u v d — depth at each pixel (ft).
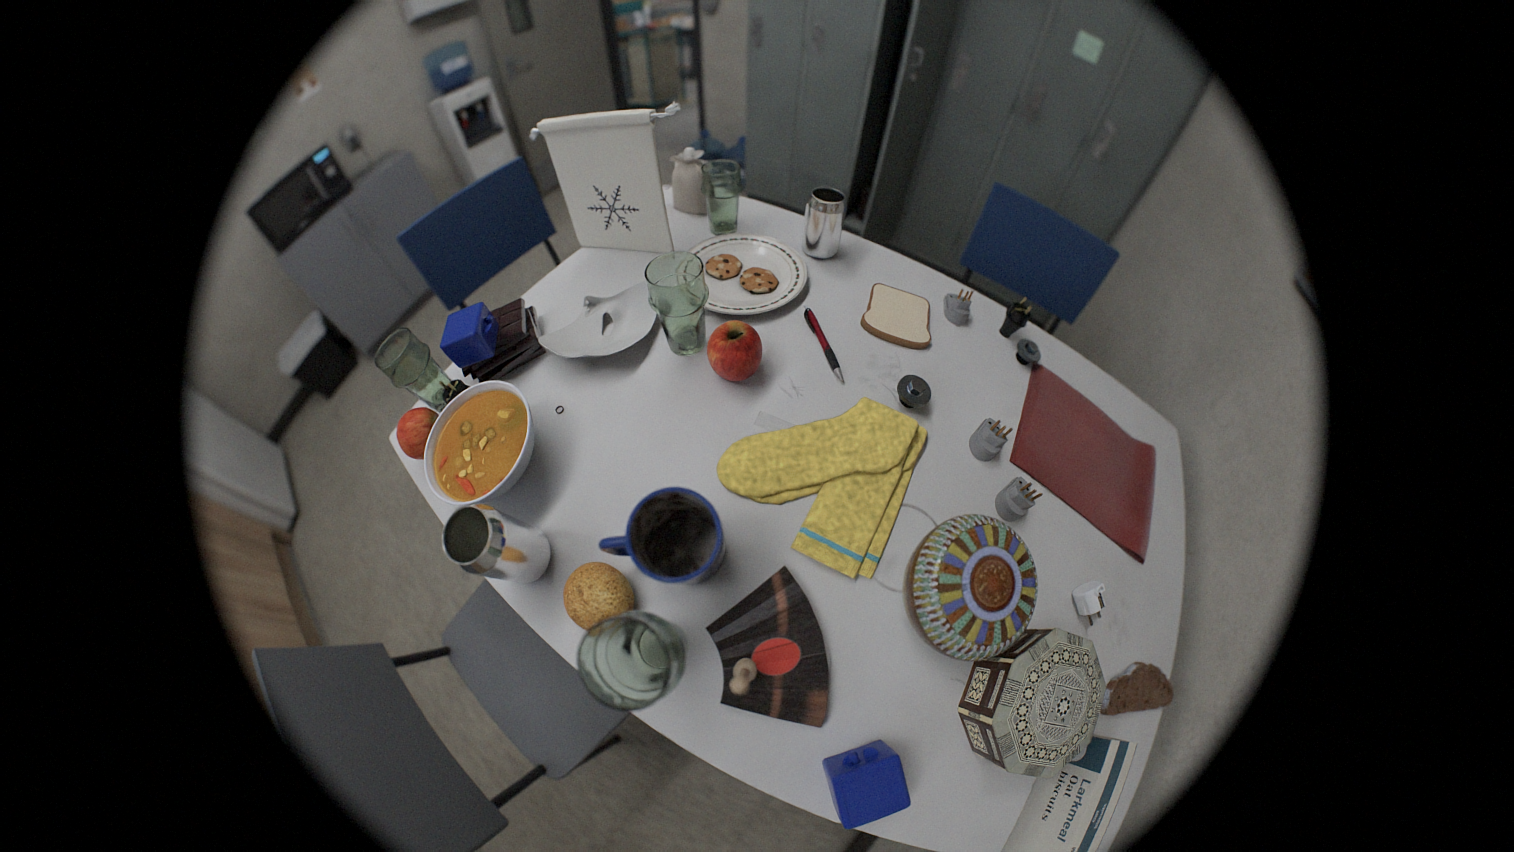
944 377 1.570
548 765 1.323
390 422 3.989
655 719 0.894
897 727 0.882
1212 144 1.178
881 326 1.651
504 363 1.483
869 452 1.290
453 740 2.148
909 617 0.973
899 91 2.954
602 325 1.634
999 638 0.810
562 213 6.532
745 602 1.056
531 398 1.460
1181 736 0.548
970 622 0.836
